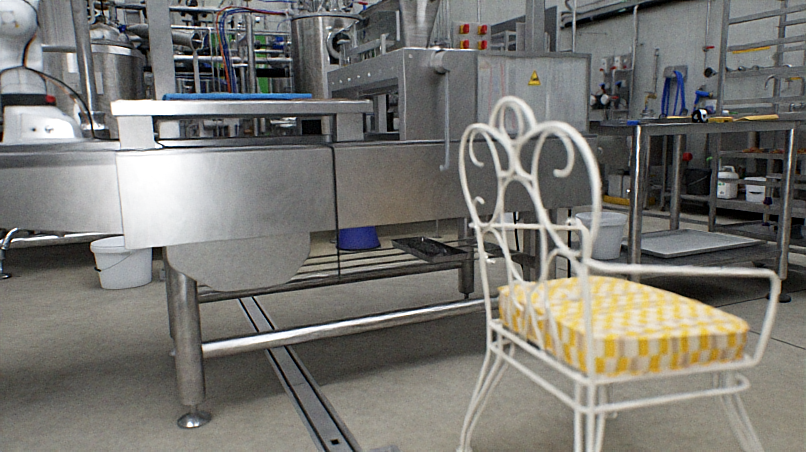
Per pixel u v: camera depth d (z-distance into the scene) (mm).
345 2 4648
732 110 5578
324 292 3190
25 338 2606
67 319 2852
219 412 1872
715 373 1252
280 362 2257
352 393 1977
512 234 4701
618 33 6885
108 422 1831
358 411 1852
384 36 1966
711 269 1103
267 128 5101
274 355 2328
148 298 3168
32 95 1696
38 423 1841
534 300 1380
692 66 6017
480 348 2341
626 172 6329
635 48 6672
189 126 4117
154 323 2754
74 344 2513
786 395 1898
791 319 2596
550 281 1567
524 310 1368
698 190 5377
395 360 2243
